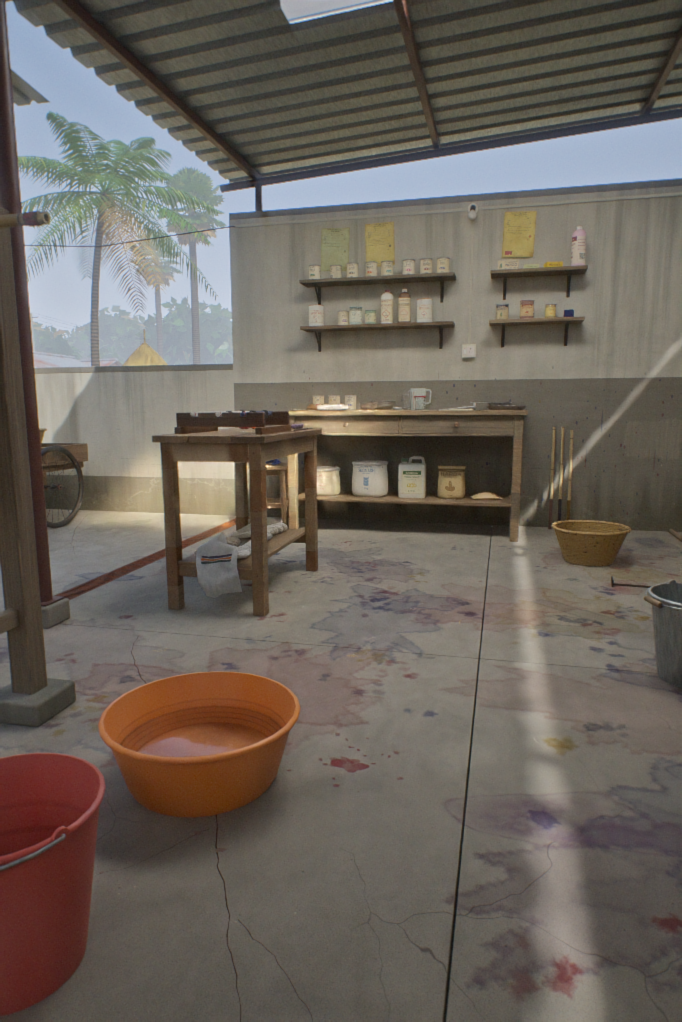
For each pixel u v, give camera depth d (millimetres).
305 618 2813
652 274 4425
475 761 1682
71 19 3101
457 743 1772
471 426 4289
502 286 4658
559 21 3346
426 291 4785
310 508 3546
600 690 2093
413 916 1175
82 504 5747
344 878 1270
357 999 1011
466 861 1315
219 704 1808
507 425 4235
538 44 3555
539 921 1162
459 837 1388
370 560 3849
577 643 2503
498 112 4367
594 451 4692
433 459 4968
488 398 4803
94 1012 992
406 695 2065
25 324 2555
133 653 2427
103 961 1083
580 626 2693
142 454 5532
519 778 1605
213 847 1361
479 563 3763
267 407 5209
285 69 3620
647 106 4270
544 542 4320
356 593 3180
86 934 1092
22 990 987
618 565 3699
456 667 2282
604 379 4600
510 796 1531
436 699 2036
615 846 1357
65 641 2554
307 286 4929
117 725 1618
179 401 5377
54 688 1961
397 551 4080
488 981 1042
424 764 1669
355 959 1084
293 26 3259
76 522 5155
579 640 2535
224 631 2657
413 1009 994
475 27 3346
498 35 3434
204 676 1814
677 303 4418
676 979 1043
